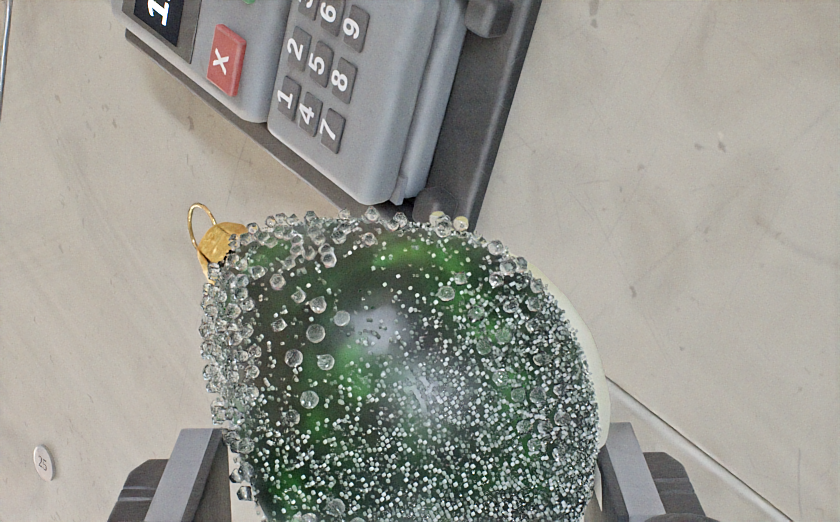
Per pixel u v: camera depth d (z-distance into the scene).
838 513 0.423
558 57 0.469
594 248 0.473
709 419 0.451
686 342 0.452
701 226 0.440
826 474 0.423
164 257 0.663
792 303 0.421
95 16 0.669
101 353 0.722
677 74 0.436
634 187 0.456
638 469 0.211
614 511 0.199
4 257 0.780
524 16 0.467
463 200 0.502
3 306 0.791
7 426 0.815
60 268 0.737
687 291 0.448
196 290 0.649
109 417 0.728
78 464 0.761
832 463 0.421
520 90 0.484
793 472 0.432
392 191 0.501
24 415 0.797
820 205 0.409
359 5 0.478
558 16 0.466
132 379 0.704
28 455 0.802
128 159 0.671
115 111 0.671
